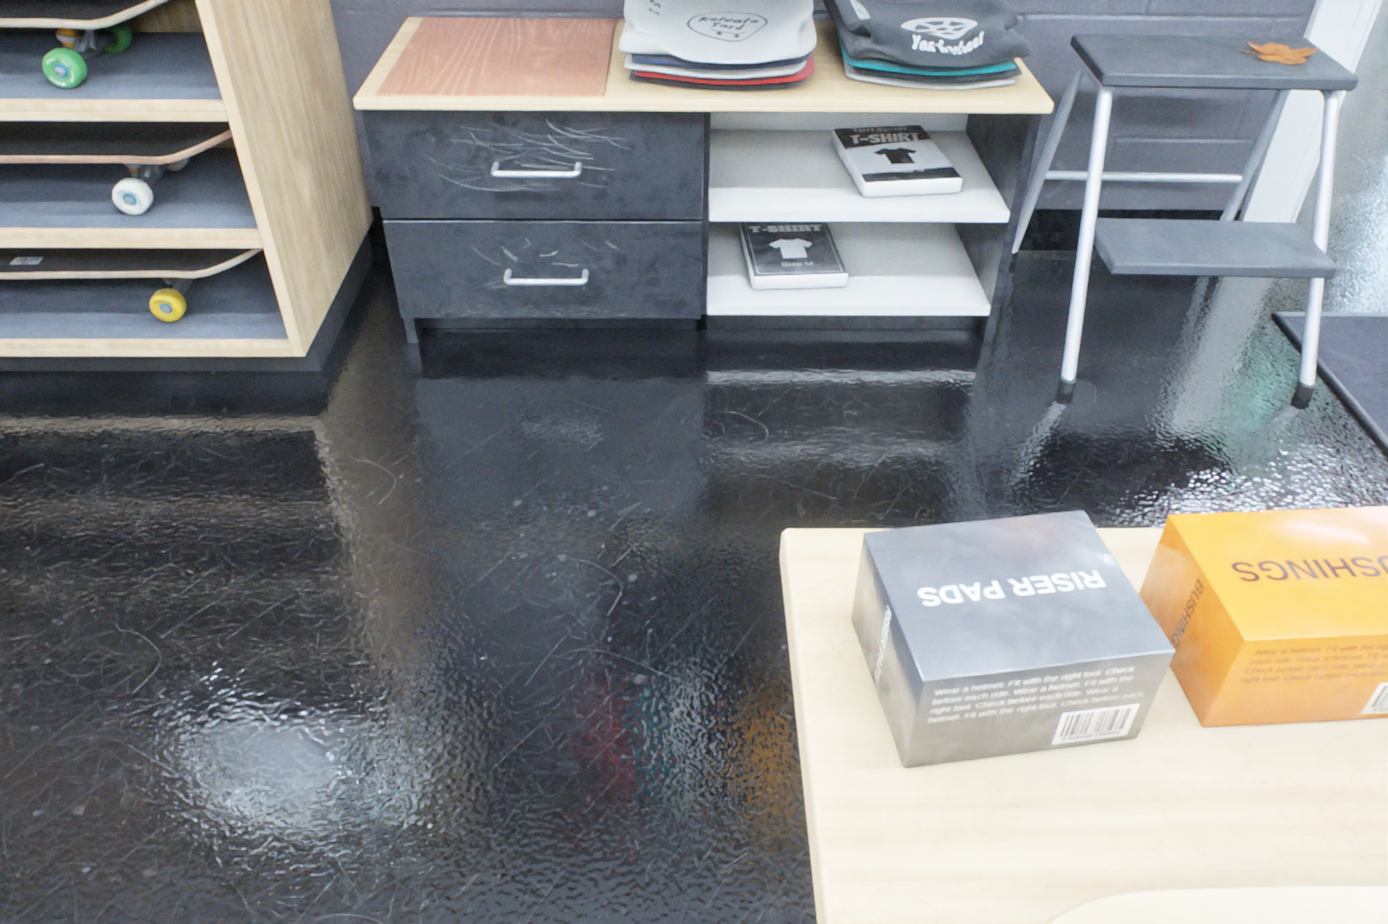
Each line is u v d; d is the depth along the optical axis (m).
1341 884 0.424
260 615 1.364
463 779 1.177
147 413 1.700
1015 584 0.469
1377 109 2.818
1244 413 1.734
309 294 1.743
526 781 1.176
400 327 1.911
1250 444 1.669
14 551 1.450
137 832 1.121
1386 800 0.455
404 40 1.763
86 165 1.781
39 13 1.495
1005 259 1.782
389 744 1.212
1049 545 0.489
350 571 1.428
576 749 1.209
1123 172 1.971
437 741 1.216
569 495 1.555
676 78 1.585
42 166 1.776
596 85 1.600
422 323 1.900
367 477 1.582
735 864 1.101
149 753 1.198
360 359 1.828
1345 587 0.470
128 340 1.705
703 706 1.259
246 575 1.419
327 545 1.466
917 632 0.446
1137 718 0.467
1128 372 1.824
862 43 1.584
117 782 1.168
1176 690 0.500
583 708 1.255
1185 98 1.979
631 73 1.635
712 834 1.127
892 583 0.469
